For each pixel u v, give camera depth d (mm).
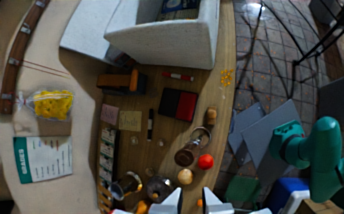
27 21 175
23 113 261
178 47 333
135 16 417
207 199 84
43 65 314
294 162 253
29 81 271
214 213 62
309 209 256
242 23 1051
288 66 844
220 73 430
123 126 571
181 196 100
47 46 306
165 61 467
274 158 439
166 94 500
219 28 439
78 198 501
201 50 317
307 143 194
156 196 383
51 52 331
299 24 727
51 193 348
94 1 393
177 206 84
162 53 398
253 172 921
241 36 1057
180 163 209
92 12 407
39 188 293
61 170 422
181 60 423
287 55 845
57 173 399
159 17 522
